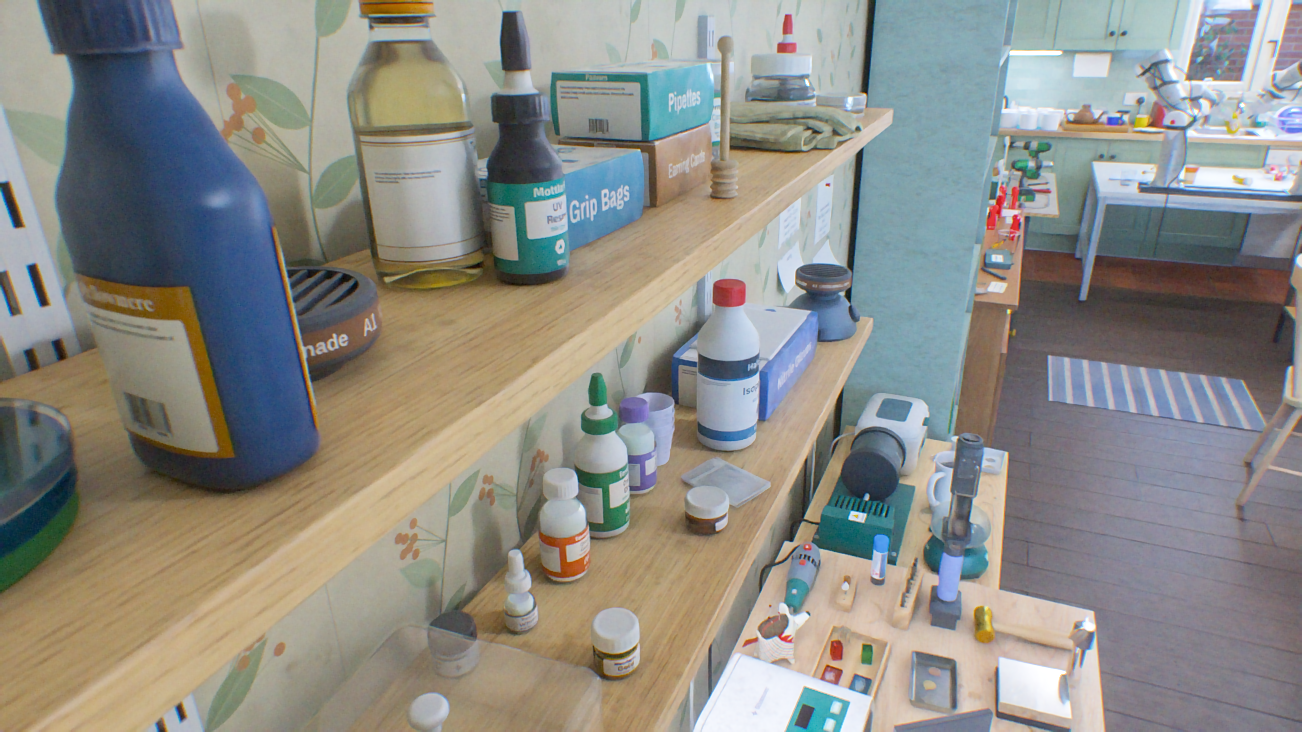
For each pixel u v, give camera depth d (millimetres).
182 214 204
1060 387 4072
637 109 547
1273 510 3071
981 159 1876
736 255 1211
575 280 420
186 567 206
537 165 390
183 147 207
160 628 185
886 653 1302
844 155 832
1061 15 5899
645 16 814
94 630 185
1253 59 5917
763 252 1347
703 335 823
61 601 195
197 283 210
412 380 309
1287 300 4479
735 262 1212
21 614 191
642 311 408
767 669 1151
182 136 208
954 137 1881
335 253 480
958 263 1983
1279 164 5497
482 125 593
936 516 1767
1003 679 1232
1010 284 3062
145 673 180
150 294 211
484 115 594
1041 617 1399
